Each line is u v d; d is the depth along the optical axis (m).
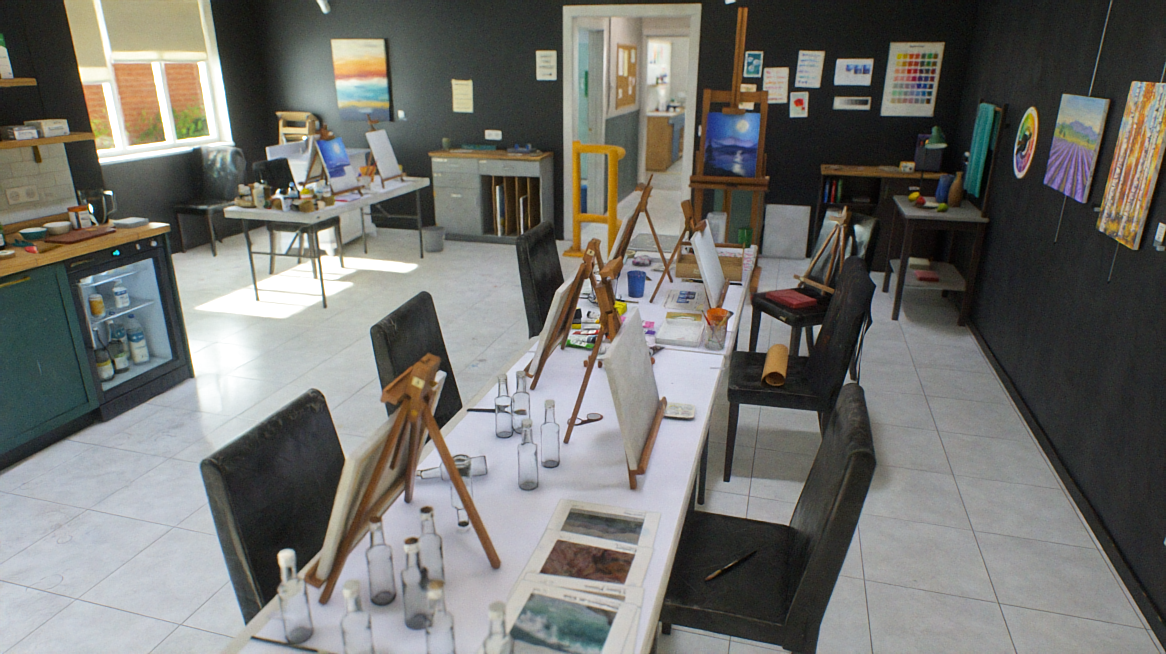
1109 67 3.298
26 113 3.858
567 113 7.228
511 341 4.948
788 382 3.154
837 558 1.722
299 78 7.922
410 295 5.903
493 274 6.487
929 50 6.215
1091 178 3.326
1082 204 3.442
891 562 2.781
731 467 3.271
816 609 1.776
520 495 1.857
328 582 1.478
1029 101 4.405
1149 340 2.692
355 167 7.425
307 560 1.818
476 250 7.299
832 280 4.276
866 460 1.636
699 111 6.896
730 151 5.739
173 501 3.149
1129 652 2.361
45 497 3.175
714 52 6.689
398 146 7.867
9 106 3.771
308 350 4.785
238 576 1.665
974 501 3.168
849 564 2.769
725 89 6.768
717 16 6.582
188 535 2.925
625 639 1.396
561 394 2.419
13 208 3.836
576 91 7.261
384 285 6.161
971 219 4.981
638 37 9.894
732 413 3.181
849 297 2.888
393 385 1.458
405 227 8.157
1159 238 2.680
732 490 3.243
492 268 6.674
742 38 5.545
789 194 6.922
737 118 5.669
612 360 1.779
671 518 1.768
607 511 1.794
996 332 4.586
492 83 7.354
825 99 6.565
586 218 6.963
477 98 7.449
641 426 1.952
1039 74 4.271
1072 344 3.389
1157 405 2.590
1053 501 3.170
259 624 1.433
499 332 5.110
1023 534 2.948
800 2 6.364
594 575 1.570
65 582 2.661
